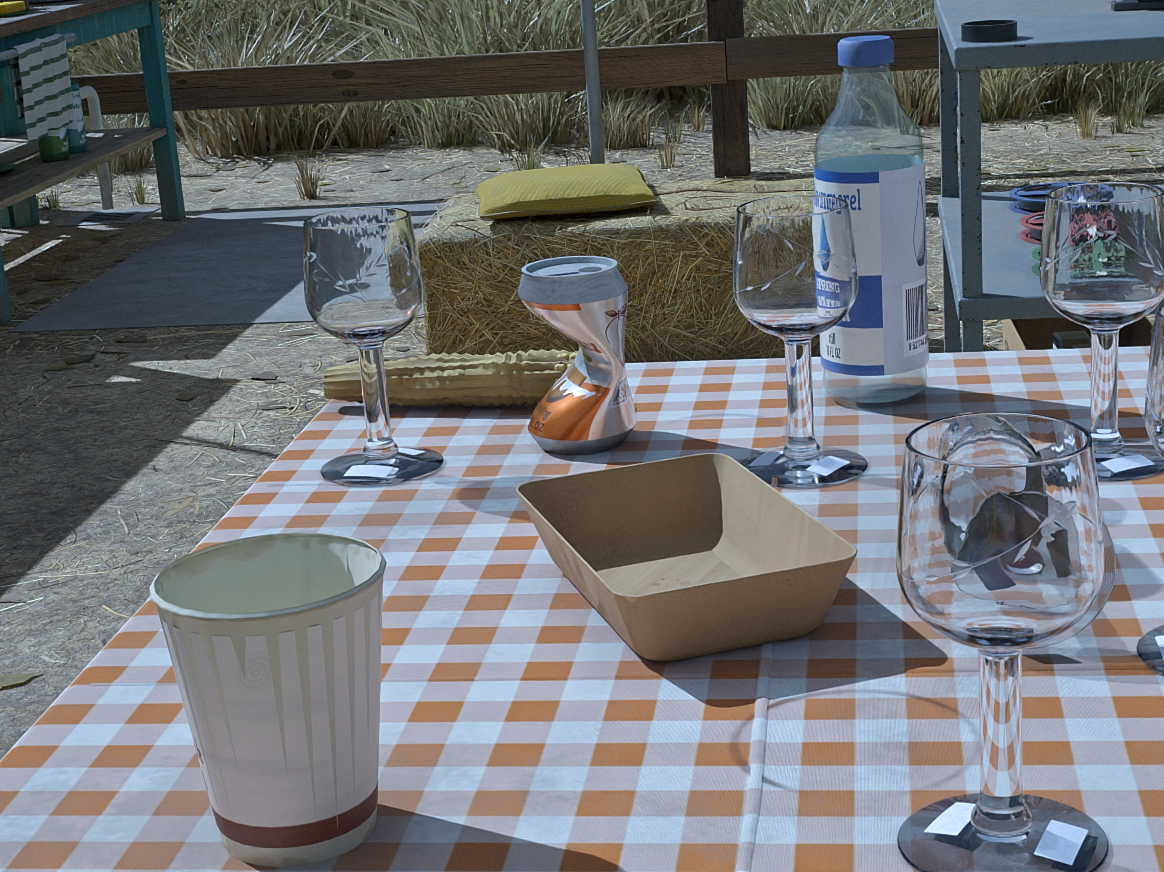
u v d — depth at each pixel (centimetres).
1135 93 724.4
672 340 407.6
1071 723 76.7
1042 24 282.1
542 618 90.8
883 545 96.8
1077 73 754.1
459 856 70.0
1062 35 267.2
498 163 714.1
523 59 647.7
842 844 68.9
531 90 650.4
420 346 460.6
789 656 84.7
